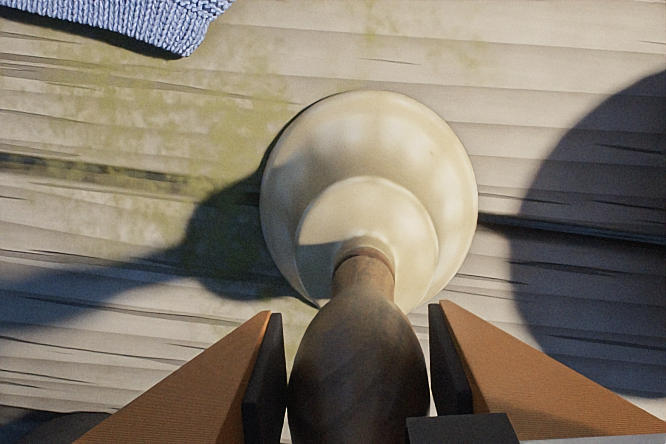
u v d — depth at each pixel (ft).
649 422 0.212
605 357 0.815
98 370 0.864
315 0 0.723
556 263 0.787
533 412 0.225
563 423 0.215
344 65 0.740
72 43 0.752
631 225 0.769
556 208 0.769
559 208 0.769
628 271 0.784
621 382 0.823
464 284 0.801
